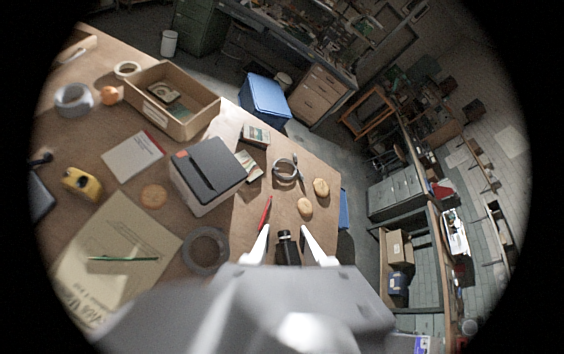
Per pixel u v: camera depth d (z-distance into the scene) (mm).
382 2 2300
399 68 3064
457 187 1650
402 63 3044
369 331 54
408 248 1772
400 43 2812
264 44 2161
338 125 2910
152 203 378
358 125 2784
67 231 244
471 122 1713
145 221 353
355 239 1861
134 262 302
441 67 2516
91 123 360
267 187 589
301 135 2201
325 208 684
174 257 358
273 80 1890
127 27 1525
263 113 1561
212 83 1826
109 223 304
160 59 1588
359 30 1646
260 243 155
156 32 1748
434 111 2099
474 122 1670
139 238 330
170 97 523
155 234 353
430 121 2115
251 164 579
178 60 1721
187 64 1765
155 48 1620
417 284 1556
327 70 1681
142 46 1530
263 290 80
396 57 2989
